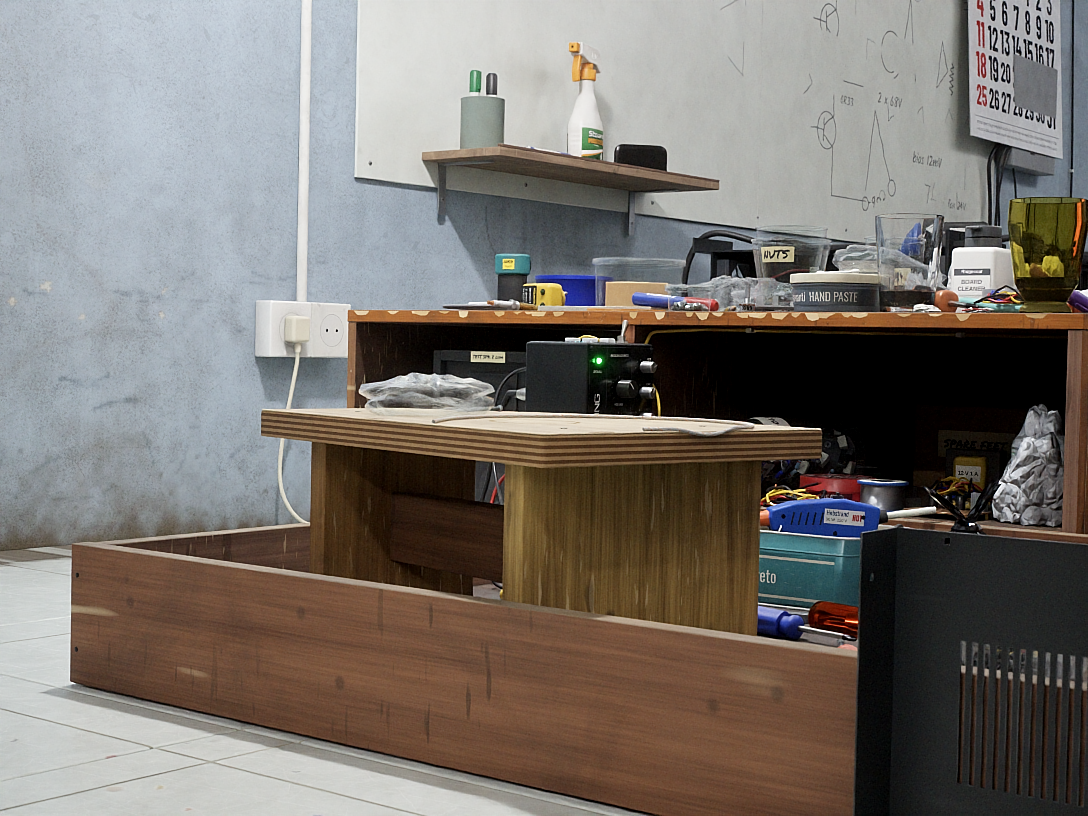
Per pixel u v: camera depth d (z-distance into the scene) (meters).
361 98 2.836
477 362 2.267
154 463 2.533
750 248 3.833
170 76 2.530
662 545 1.272
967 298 1.929
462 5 3.026
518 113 3.160
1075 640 0.897
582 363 1.917
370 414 1.391
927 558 0.948
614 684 1.090
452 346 2.486
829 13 4.061
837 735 0.991
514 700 1.141
